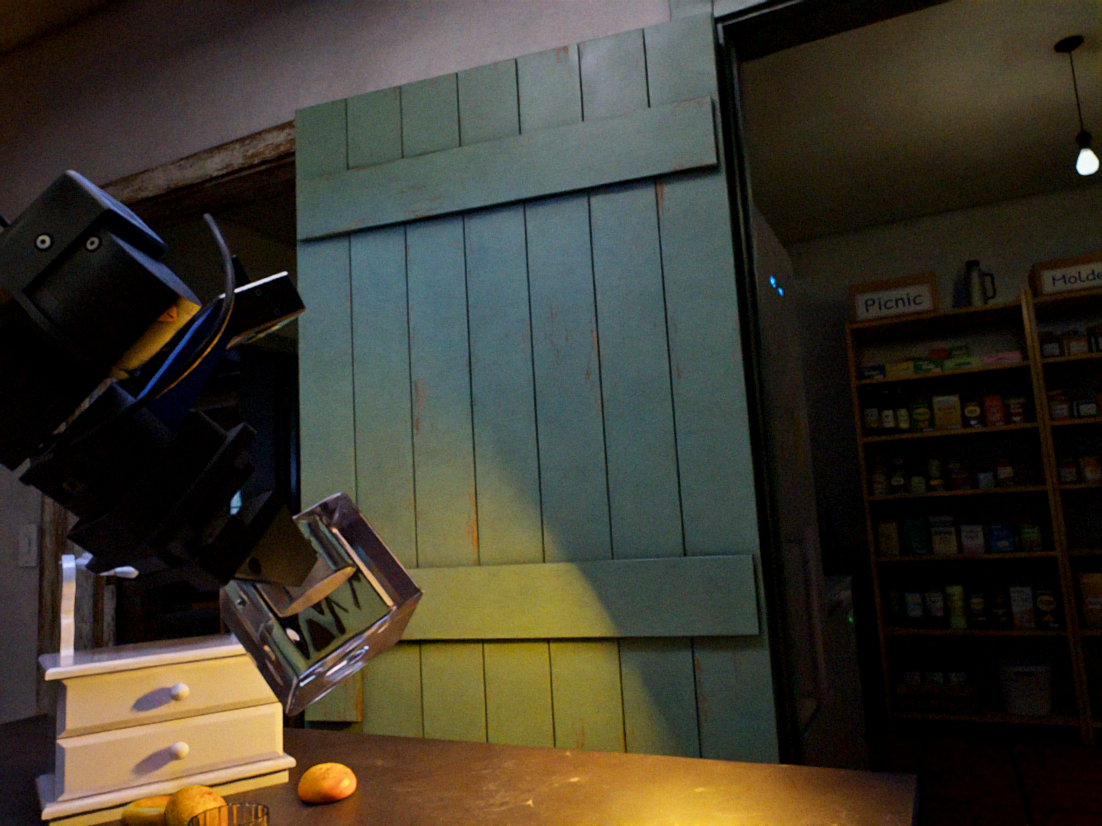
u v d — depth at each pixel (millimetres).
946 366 4175
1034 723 3814
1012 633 3887
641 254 1505
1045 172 4069
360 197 1687
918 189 4197
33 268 349
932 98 3253
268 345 4211
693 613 1389
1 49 2592
